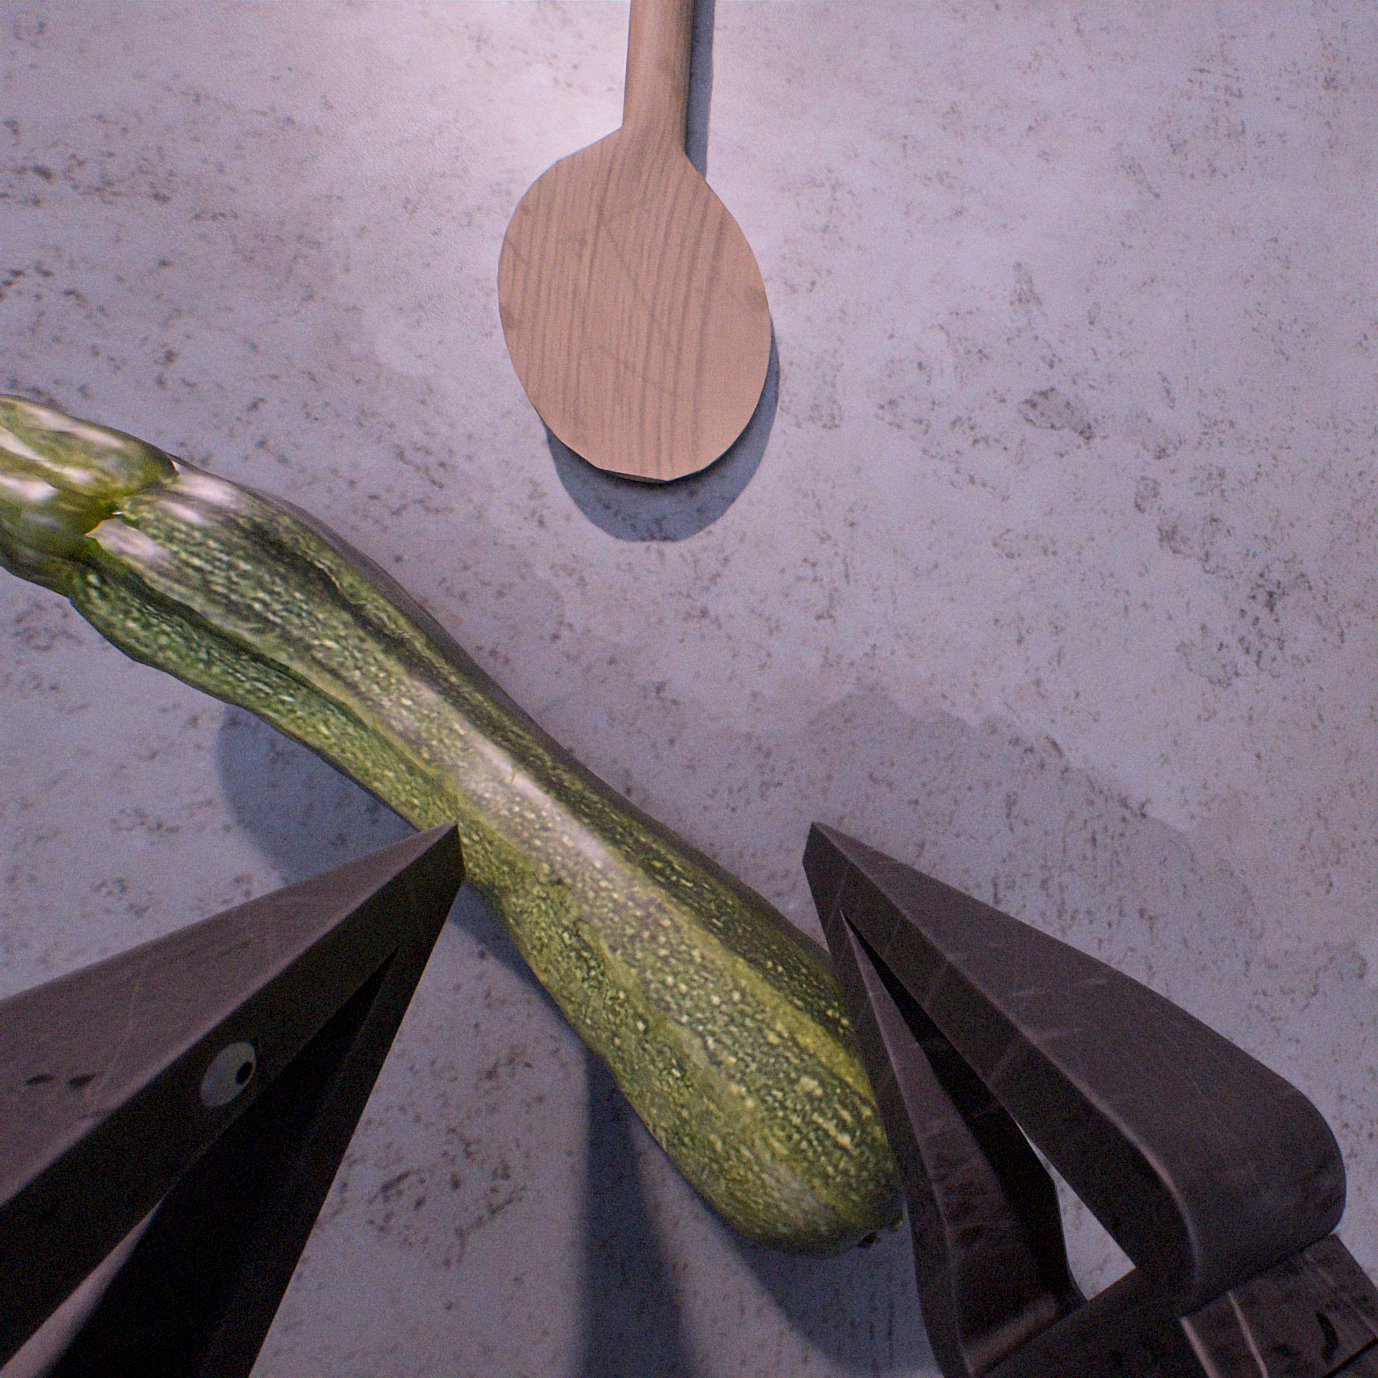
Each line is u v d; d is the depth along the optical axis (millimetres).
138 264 108
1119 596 141
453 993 105
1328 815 145
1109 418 146
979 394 139
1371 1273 134
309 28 118
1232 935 137
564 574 116
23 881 95
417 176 119
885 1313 113
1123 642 139
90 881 96
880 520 131
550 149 125
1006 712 132
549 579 116
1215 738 141
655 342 120
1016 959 65
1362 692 152
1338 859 145
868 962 86
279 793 103
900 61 145
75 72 109
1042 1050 51
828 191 137
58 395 103
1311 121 171
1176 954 133
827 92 140
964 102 148
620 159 118
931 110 145
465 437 115
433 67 122
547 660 114
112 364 105
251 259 111
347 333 113
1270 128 167
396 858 67
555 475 118
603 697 115
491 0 126
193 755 101
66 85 108
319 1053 57
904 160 142
